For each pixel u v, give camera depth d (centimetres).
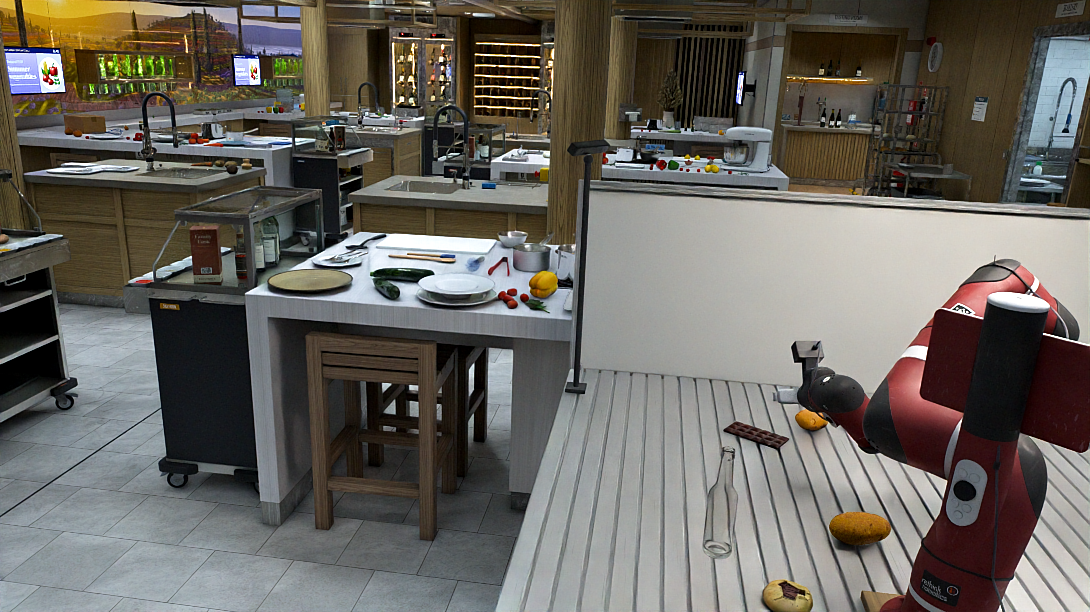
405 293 286.6
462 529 308.0
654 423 220.8
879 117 1435.4
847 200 230.5
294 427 310.0
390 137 905.3
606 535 167.1
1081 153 485.1
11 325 389.6
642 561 158.8
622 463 200.3
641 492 187.0
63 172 533.5
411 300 278.5
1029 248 228.9
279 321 290.1
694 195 238.3
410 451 367.6
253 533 300.2
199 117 1013.1
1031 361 119.0
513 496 321.5
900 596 146.6
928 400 135.3
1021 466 127.1
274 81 1288.7
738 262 242.1
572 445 206.1
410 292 288.0
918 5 895.5
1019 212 224.7
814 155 1288.5
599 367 258.3
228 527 303.3
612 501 180.3
